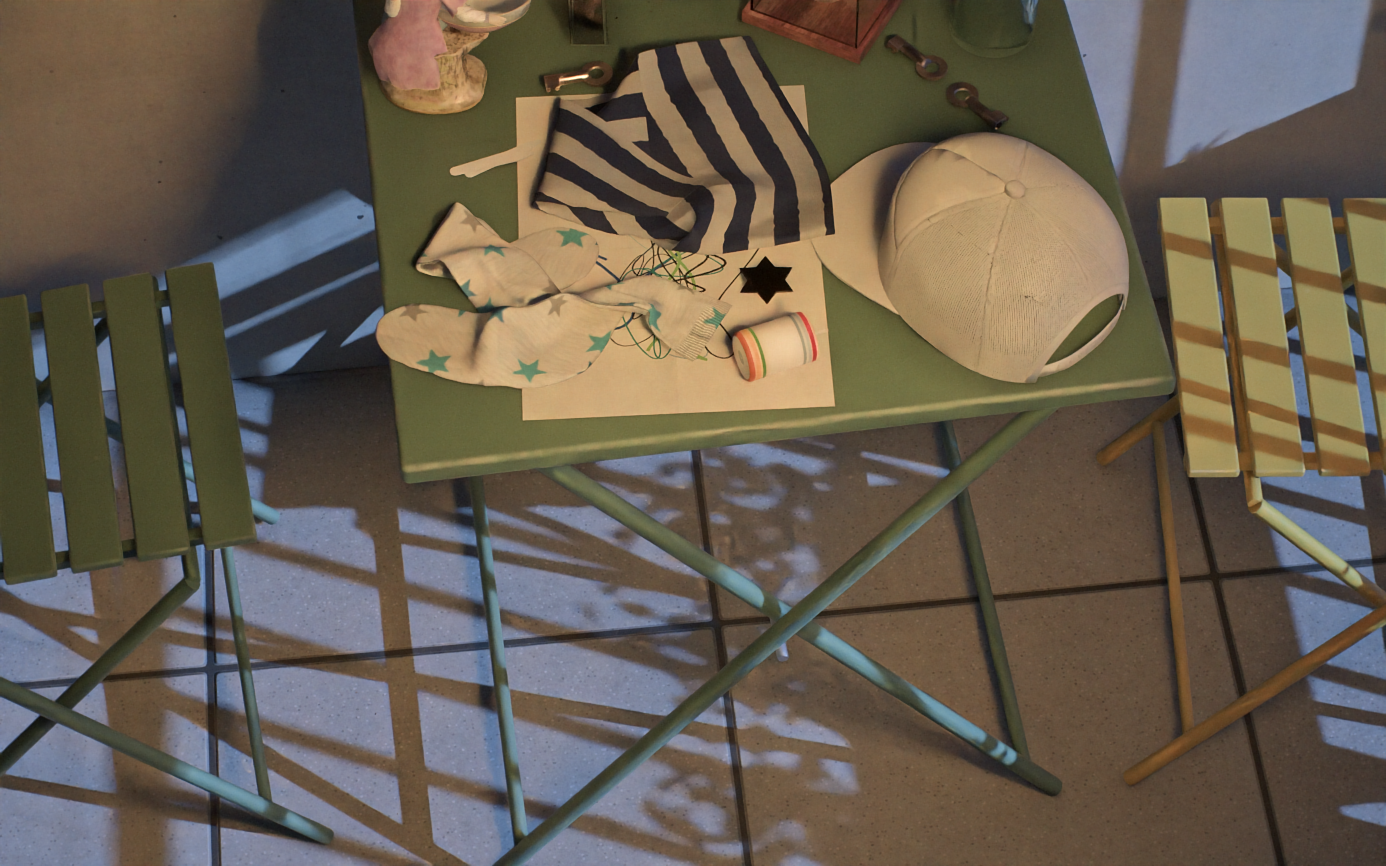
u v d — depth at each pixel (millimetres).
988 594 3207
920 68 2732
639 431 2515
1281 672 2996
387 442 3403
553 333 2567
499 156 2683
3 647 3254
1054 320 2493
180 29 3037
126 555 2784
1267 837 3105
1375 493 3348
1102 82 3225
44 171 3170
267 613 3276
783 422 2519
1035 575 3292
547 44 2763
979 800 3135
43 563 2760
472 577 3299
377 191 2666
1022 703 3201
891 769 3158
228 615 3275
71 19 3011
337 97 3133
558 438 2512
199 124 3142
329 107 3143
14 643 3257
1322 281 2929
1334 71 3244
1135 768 3123
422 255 2606
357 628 3264
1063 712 3194
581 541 3324
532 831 3032
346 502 3357
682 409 2526
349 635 3259
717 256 2618
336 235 3291
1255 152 3331
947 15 2778
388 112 2718
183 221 3250
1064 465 3374
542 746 3179
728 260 2615
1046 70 2738
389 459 3390
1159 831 3111
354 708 3207
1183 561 3300
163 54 3061
